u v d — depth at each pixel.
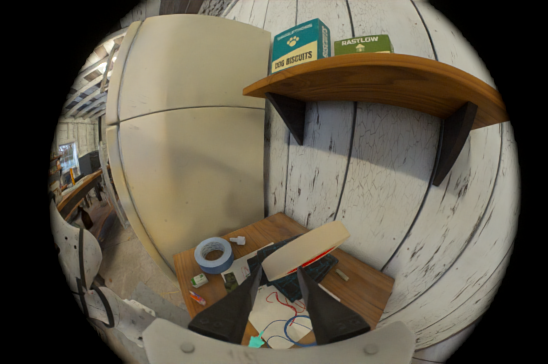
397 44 0.116
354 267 0.355
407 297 0.241
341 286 0.298
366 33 0.154
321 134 0.400
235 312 0.053
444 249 0.162
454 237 0.139
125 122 0.170
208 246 0.375
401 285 0.268
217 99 0.362
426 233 0.213
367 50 0.131
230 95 0.385
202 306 0.212
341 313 0.051
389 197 0.290
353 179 0.362
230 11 0.516
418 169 0.215
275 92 0.305
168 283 0.626
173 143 0.320
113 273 0.360
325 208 0.463
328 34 0.190
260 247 0.435
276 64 0.288
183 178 0.382
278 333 0.184
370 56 0.092
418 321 0.167
